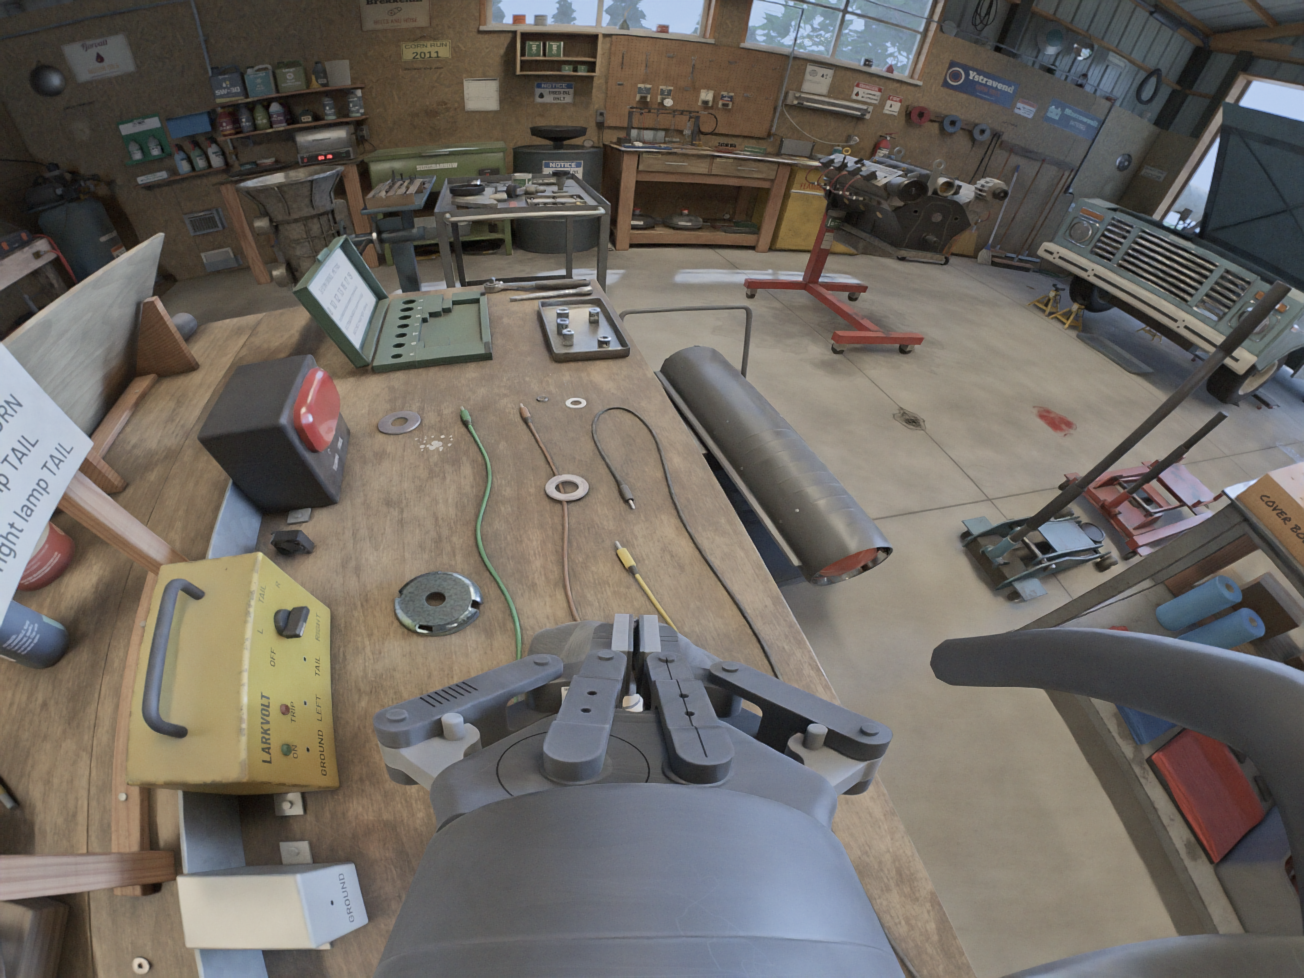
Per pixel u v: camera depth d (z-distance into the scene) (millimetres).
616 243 3284
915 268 3897
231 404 407
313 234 1559
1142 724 1020
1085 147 3364
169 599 253
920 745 1151
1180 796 865
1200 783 886
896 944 261
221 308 2478
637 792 66
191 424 582
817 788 97
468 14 1842
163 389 634
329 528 490
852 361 2456
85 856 172
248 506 462
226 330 770
